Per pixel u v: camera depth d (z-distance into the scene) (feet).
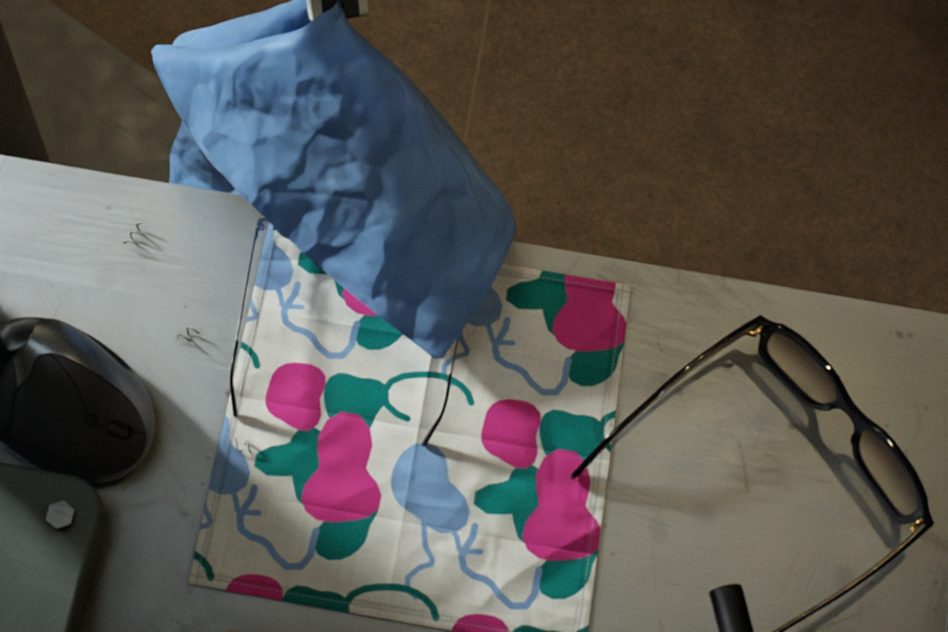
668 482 3.169
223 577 3.058
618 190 6.583
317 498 3.127
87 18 6.824
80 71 6.673
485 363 3.252
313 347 3.253
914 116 6.773
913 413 3.245
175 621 3.026
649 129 6.702
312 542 3.092
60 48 6.714
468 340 3.271
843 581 3.100
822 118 6.753
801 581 3.098
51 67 6.676
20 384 2.992
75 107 6.604
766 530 3.137
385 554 3.088
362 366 3.241
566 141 6.666
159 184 3.393
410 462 3.163
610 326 3.294
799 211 6.573
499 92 6.748
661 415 3.225
